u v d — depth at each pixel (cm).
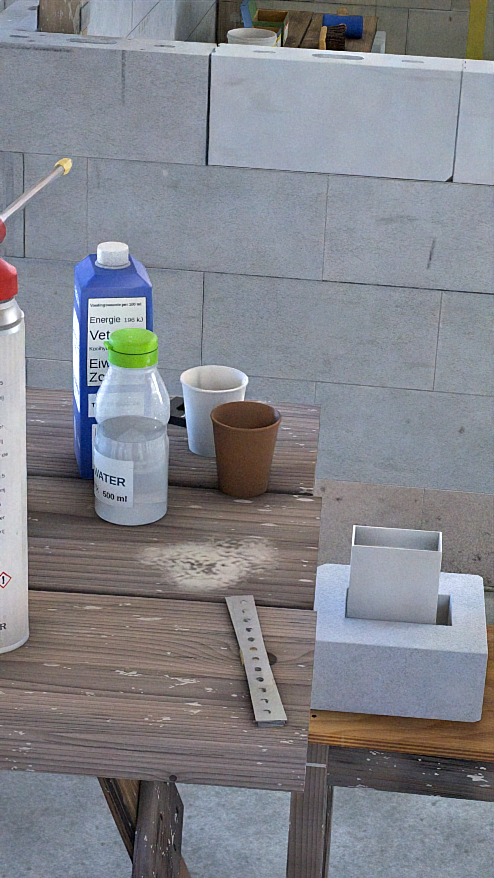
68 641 152.5
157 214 325.4
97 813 278.6
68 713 142.5
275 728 141.7
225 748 139.4
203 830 275.7
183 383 184.8
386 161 316.2
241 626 154.8
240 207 322.9
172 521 173.7
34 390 201.8
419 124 312.8
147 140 320.0
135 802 217.8
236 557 167.5
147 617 156.7
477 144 312.9
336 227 322.2
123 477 169.9
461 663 216.0
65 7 323.3
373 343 330.4
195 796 283.7
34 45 315.6
